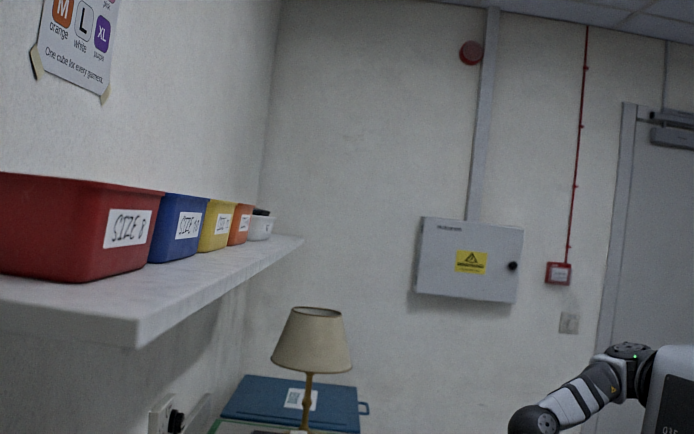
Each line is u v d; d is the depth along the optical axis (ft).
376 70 8.027
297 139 8.049
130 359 3.467
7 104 1.862
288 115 8.040
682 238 8.093
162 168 3.710
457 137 8.051
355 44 8.017
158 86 3.418
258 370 8.126
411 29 8.013
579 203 8.075
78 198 1.256
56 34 2.106
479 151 7.892
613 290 8.054
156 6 3.171
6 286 1.149
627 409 8.154
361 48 8.019
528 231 8.084
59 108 2.243
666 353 3.554
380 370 8.129
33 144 2.078
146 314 1.077
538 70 8.028
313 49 8.018
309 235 8.081
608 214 8.080
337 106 8.038
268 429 5.667
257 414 6.275
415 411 8.144
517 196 8.072
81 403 2.765
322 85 8.031
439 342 8.120
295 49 8.018
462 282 7.748
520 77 8.031
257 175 7.790
